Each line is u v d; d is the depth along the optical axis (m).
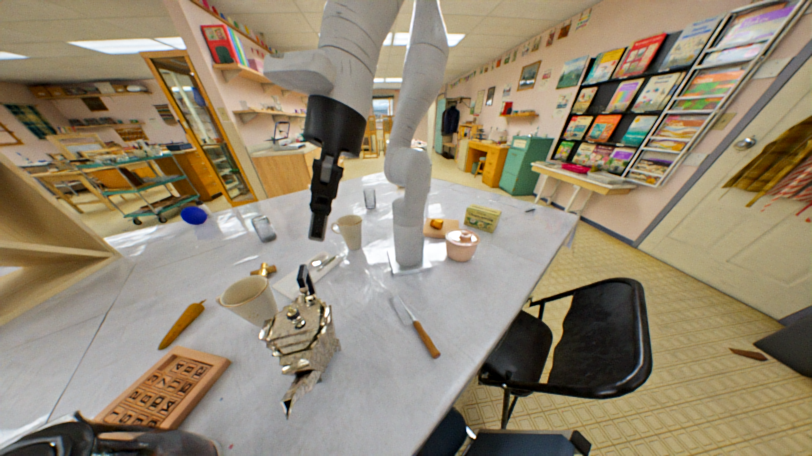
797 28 1.013
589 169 2.128
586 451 0.241
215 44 1.577
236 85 1.916
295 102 3.378
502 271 0.583
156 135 4.835
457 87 5.757
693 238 1.496
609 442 0.747
